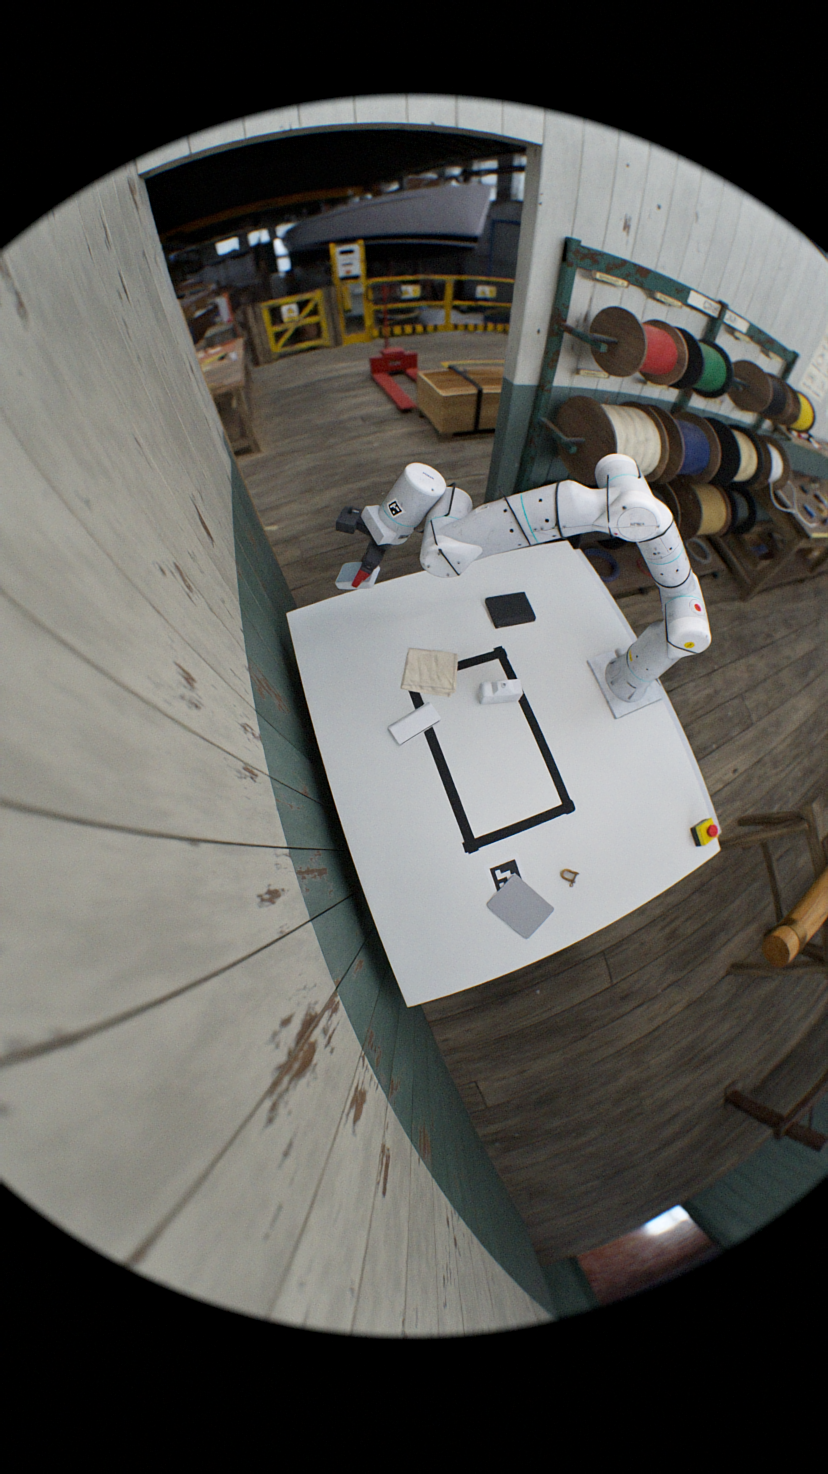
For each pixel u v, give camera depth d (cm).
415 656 119.1
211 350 256.7
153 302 35.6
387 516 79.8
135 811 28.1
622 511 53.9
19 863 13.3
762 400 77.5
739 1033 121.1
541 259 56.5
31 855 14.5
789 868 155.2
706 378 73.6
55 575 22.0
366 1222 16.8
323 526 238.4
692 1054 122.4
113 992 15.9
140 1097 11.7
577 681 116.3
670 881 94.7
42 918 13.3
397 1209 23.4
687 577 70.6
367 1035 62.2
